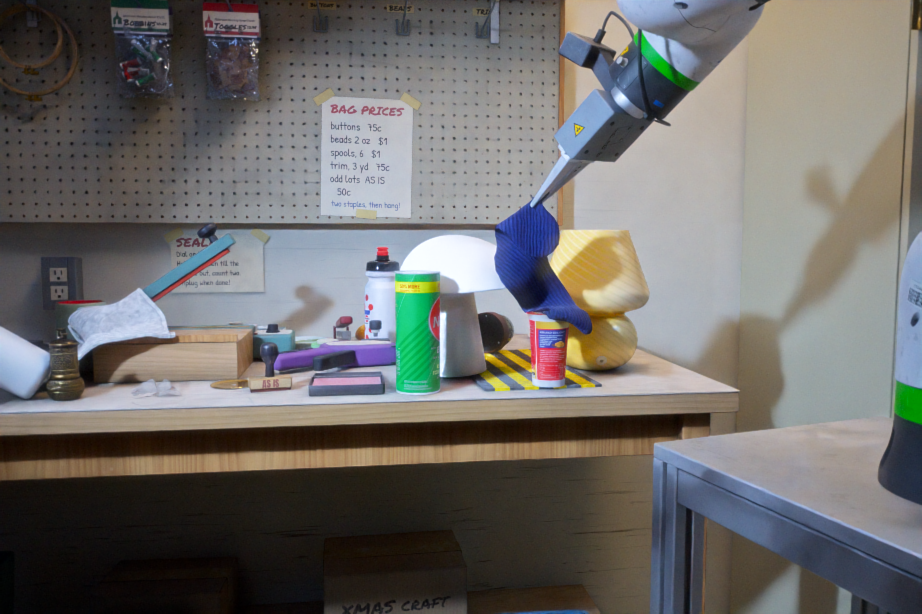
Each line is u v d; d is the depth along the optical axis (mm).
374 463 1112
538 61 1702
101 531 1698
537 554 1845
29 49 1556
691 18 783
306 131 1646
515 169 1716
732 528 708
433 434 1120
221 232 1678
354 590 1548
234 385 1157
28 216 1583
